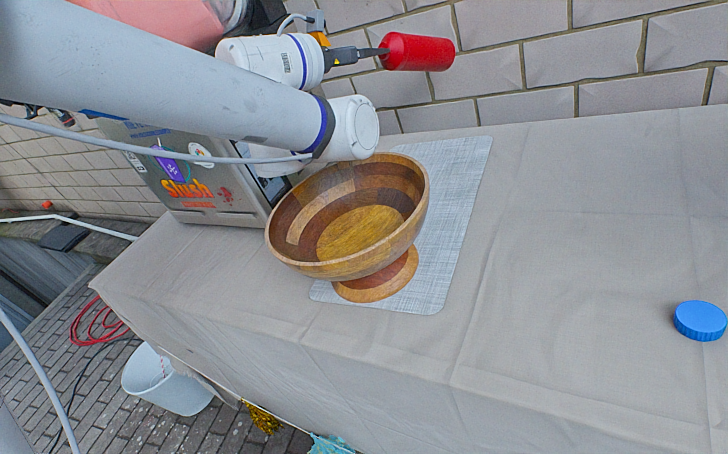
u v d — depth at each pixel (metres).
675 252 0.571
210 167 0.901
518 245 0.685
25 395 2.091
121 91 0.336
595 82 0.927
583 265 0.609
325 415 1.026
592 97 0.950
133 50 0.335
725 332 0.472
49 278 4.466
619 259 0.595
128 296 1.039
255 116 0.459
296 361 0.789
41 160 2.839
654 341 0.493
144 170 1.055
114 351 2.098
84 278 2.868
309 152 0.596
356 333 0.669
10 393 2.152
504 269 0.657
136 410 1.729
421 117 1.199
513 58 0.967
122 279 1.101
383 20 1.045
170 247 1.141
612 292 0.560
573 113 0.996
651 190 0.670
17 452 0.393
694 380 0.447
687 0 0.757
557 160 0.815
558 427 0.493
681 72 0.840
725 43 0.776
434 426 0.699
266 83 0.475
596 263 0.604
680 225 0.601
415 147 1.060
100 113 0.348
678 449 0.410
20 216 3.895
